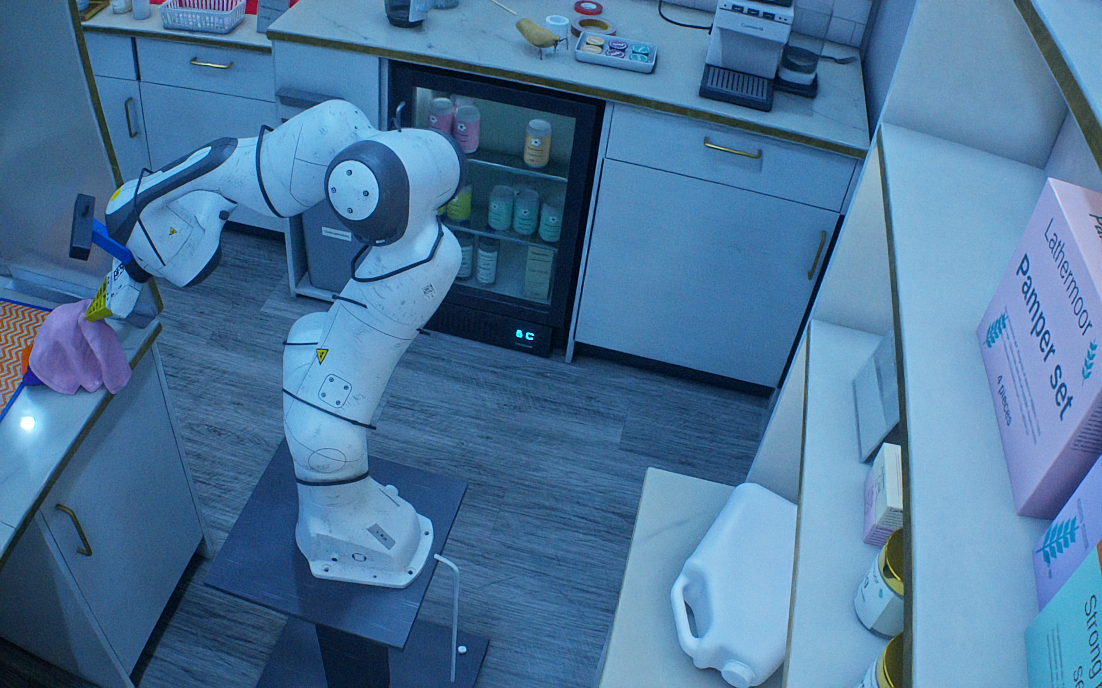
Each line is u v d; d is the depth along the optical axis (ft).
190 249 4.109
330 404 3.834
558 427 8.408
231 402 8.166
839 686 2.726
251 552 4.734
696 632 4.230
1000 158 3.263
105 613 5.350
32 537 4.576
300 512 4.660
